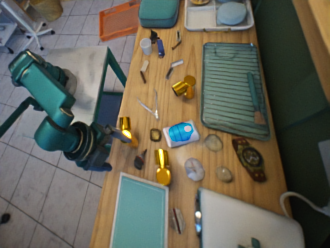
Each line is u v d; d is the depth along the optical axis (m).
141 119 0.623
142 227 0.464
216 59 0.601
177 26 0.778
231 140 0.502
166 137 0.536
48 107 0.305
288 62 0.502
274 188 0.430
